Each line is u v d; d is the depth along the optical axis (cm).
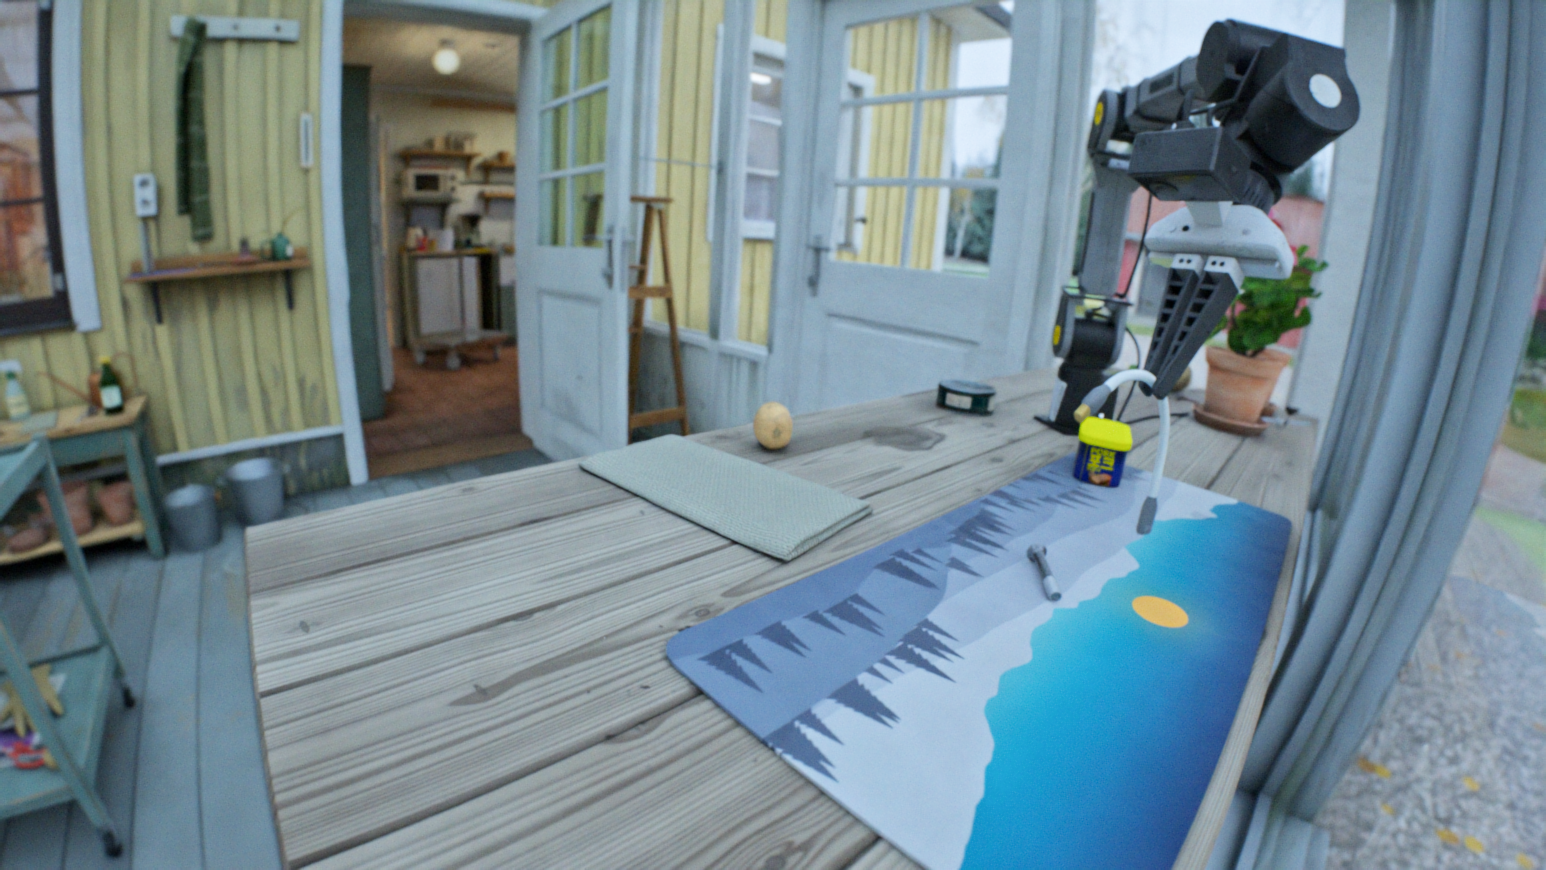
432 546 41.0
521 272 291.0
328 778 21.5
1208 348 88.2
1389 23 82.4
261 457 216.9
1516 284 27.3
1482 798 95.4
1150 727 26.9
